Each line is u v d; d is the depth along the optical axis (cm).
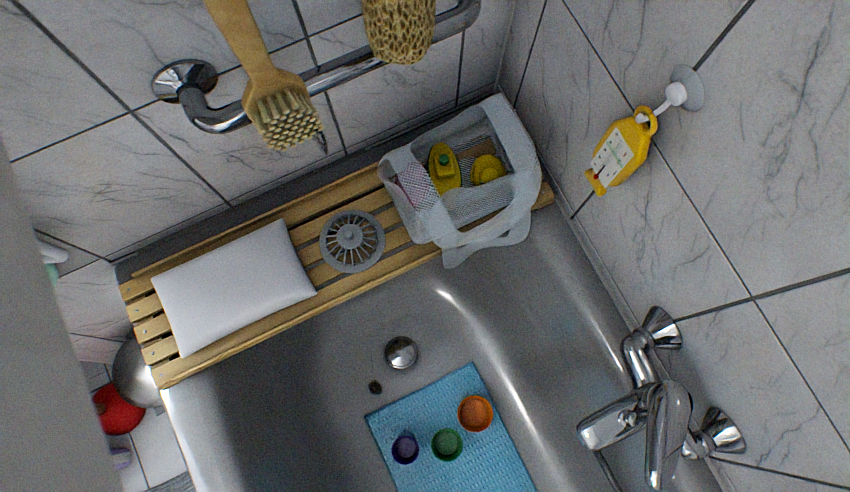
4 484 18.9
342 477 119.9
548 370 115.2
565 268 91.8
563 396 113.7
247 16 40.2
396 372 128.5
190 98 59.1
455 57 82.9
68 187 68.6
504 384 127.3
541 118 85.9
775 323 55.4
